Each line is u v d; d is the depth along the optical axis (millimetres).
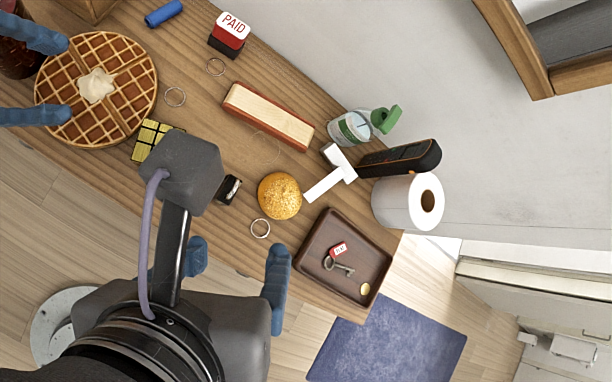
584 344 2010
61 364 59
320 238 475
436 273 1885
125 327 86
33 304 802
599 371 1998
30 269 809
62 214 886
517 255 1602
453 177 548
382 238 550
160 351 81
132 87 336
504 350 2569
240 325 111
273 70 450
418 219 463
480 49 276
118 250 988
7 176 778
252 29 432
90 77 284
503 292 1687
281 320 158
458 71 322
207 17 397
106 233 969
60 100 285
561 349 2185
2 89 255
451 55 306
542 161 366
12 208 786
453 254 1993
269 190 410
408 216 458
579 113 260
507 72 281
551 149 336
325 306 483
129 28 340
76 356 65
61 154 299
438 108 402
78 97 302
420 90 389
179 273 104
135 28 344
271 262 239
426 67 345
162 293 102
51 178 868
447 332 1962
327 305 485
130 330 83
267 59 445
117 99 326
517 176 432
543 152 350
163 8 343
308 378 1363
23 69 253
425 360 1831
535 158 371
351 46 377
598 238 426
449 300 1971
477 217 642
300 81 474
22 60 239
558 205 427
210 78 400
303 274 439
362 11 313
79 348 76
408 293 1738
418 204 464
